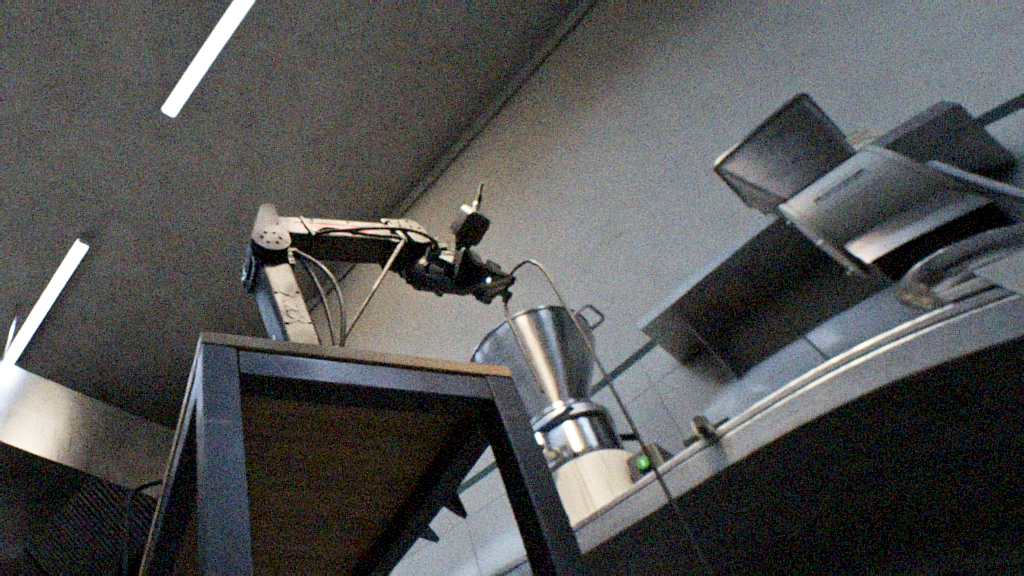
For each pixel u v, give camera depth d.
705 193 1.383
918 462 0.663
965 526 0.752
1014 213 0.941
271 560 0.856
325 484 0.741
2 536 3.428
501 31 2.091
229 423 0.539
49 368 3.234
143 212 2.647
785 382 1.094
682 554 0.816
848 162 0.641
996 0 1.069
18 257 2.806
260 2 2.090
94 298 2.941
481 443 0.643
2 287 2.914
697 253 1.356
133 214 2.654
